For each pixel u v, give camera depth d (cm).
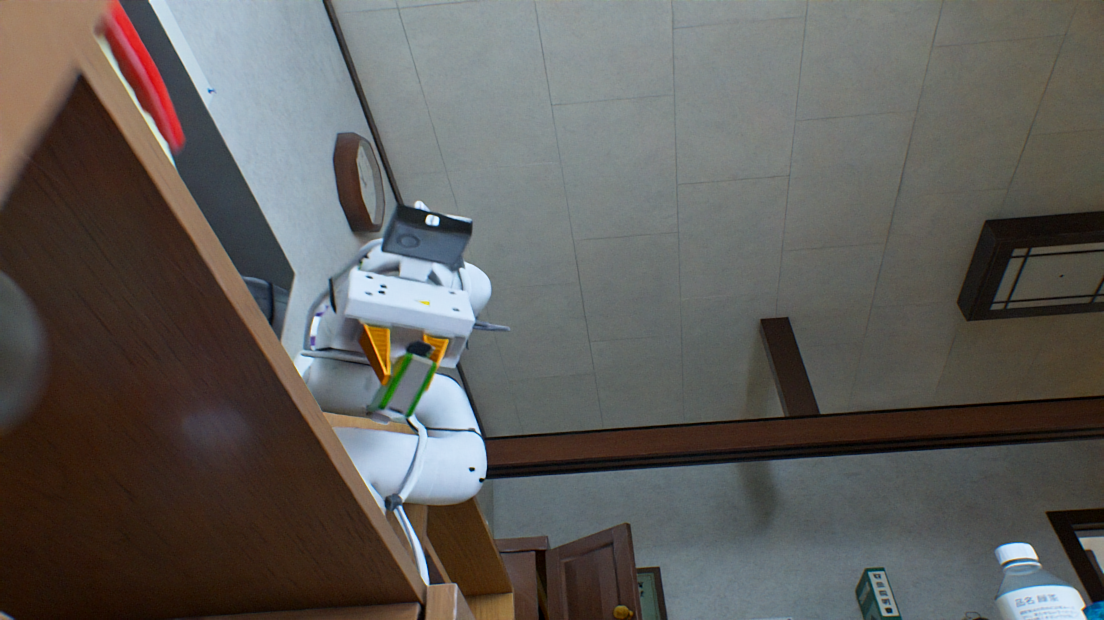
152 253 35.1
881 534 381.3
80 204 33.0
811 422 308.9
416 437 99.3
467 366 364.7
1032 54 256.1
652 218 302.2
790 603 363.6
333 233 214.1
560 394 382.3
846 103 267.3
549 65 253.9
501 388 377.5
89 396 42.4
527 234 306.4
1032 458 400.9
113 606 61.7
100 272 35.8
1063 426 299.5
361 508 52.0
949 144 280.9
